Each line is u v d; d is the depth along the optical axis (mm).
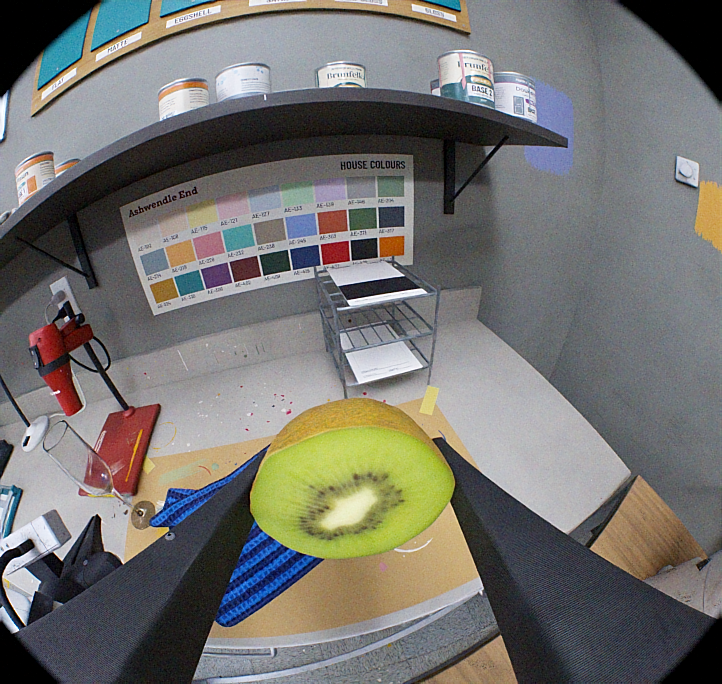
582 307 875
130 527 291
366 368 510
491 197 559
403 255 600
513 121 247
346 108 236
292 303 598
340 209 503
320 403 522
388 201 516
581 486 317
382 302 400
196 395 555
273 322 591
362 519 67
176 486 368
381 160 458
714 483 274
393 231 559
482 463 389
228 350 595
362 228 539
